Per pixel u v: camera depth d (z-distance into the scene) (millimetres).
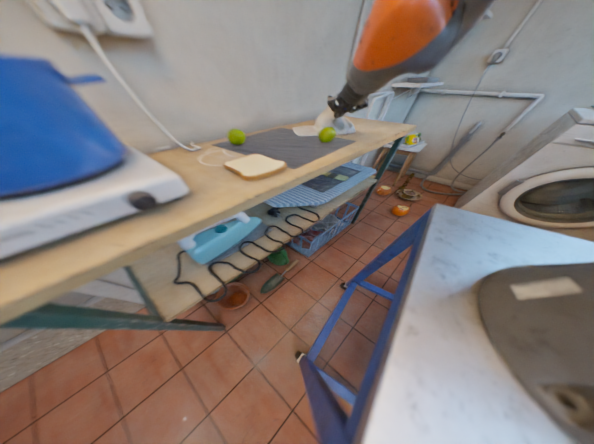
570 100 1048
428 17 242
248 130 613
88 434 547
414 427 124
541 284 161
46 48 280
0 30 249
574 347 124
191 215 258
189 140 506
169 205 277
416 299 194
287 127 670
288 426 560
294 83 616
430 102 1431
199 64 415
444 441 119
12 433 549
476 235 270
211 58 423
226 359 691
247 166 363
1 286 172
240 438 542
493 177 1130
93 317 255
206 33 390
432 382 142
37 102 163
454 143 1511
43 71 168
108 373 659
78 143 196
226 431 552
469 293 199
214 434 548
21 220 174
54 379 645
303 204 646
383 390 138
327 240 1176
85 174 209
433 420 126
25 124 160
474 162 1514
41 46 276
